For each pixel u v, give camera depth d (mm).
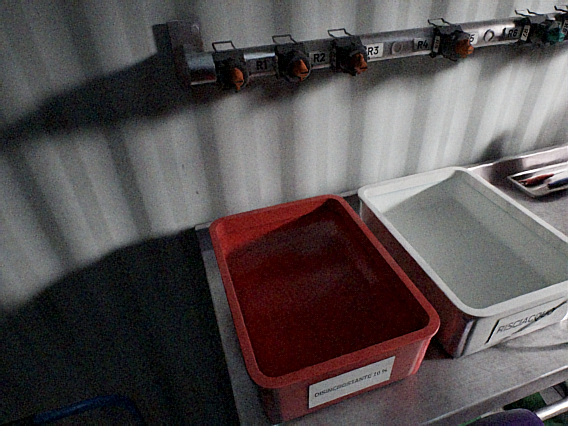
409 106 673
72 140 523
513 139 803
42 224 575
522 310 463
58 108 496
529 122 782
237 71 404
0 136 491
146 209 609
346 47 451
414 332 408
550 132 830
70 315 684
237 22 506
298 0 511
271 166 649
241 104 566
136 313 729
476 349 488
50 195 548
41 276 623
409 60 623
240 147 603
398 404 447
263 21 518
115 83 495
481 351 499
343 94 618
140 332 757
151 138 550
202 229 643
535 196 760
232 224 584
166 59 505
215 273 627
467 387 461
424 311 433
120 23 461
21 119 483
